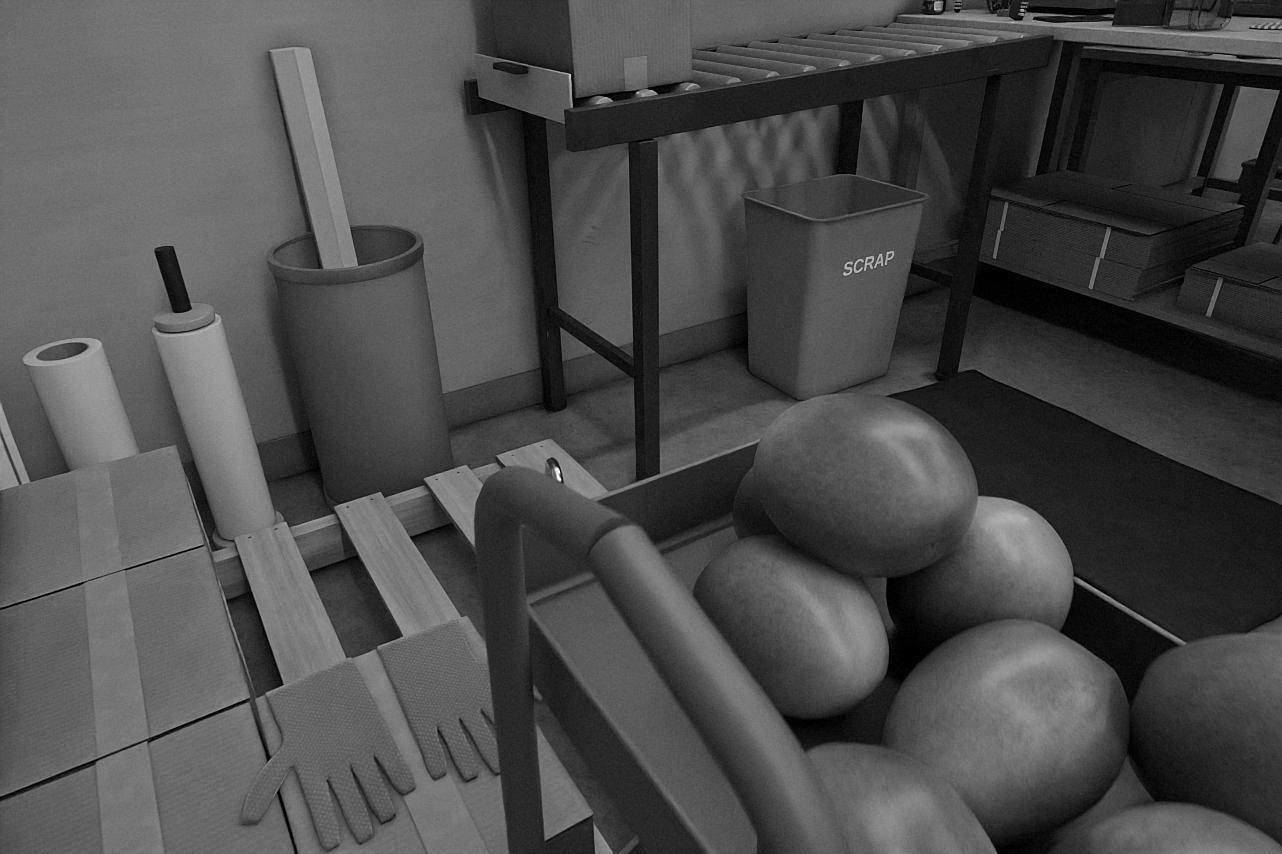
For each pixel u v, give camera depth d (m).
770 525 0.493
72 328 1.624
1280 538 1.685
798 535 0.418
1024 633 0.377
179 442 1.818
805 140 2.386
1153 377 2.335
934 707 0.361
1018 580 0.405
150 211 1.612
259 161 1.676
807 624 0.399
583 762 1.269
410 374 1.695
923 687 0.373
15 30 1.402
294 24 1.610
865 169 2.555
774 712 0.235
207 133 1.609
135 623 1.054
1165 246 2.273
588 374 2.316
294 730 0.899
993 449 2.001
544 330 2.121
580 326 1.980
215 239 1.692
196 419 1.574
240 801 0.831
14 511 1.273
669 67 1.554
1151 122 3.250
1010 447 2.012
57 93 1.465
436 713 0.915
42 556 1.176
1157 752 0.349
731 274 2.446
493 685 0.429
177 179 1.614
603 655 0.494
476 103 1.794
